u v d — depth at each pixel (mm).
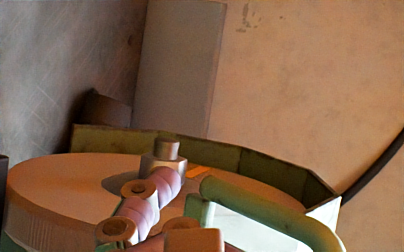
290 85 840
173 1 812
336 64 822
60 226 433
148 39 826
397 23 797
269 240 432
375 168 811
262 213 356
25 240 449
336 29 818
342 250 329
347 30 814
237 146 611
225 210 494
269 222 352
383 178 818
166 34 818
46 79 665
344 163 830
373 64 809
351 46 814
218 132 873
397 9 795
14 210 457
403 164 810
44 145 684
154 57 826
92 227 428
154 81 829
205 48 806
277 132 851
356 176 827
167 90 825
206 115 817
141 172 512
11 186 475
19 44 617
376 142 817
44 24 645
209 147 615
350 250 838
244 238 424
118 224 251
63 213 439
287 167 577
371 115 815
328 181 838
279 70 842
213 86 820
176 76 820
